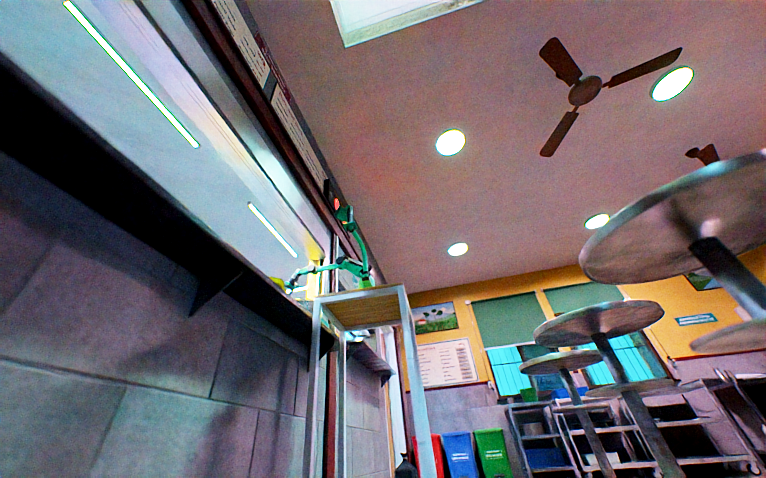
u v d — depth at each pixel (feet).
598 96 8.809
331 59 7.512
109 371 2.387
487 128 9.434
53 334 2.096
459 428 13.889
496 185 11.508
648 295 15.098
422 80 8.086
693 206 2.877
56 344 2.100
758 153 2.484
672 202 2.809
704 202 2.838
